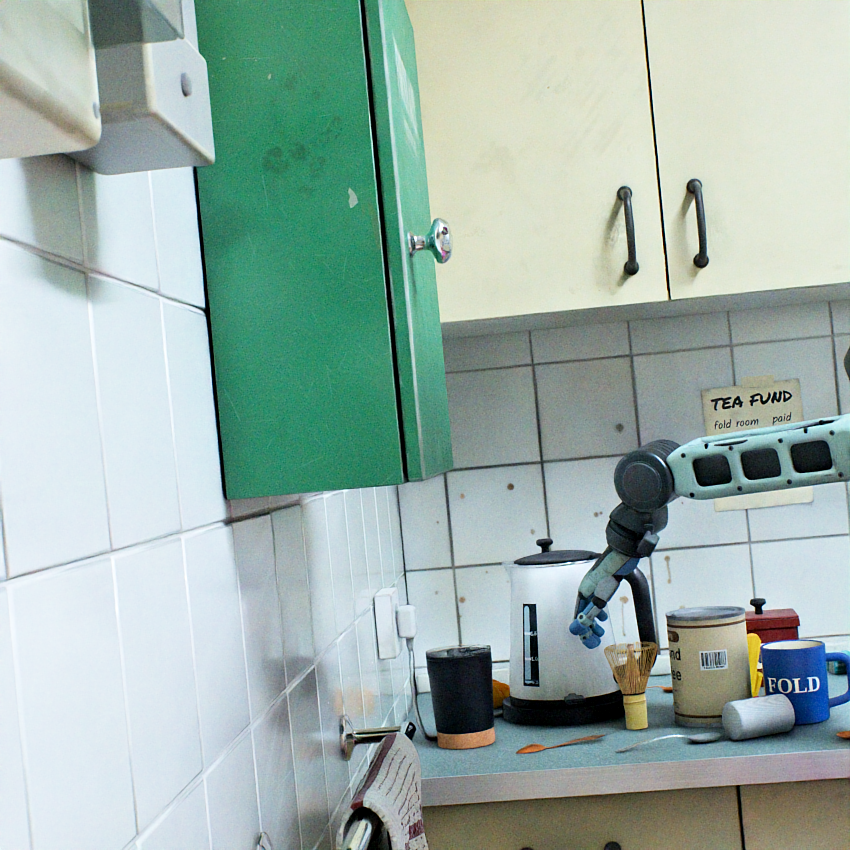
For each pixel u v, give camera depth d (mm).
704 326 2264
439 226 1073
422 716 2101
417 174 1252
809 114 1954
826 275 1953
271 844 1065
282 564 1271
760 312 2256
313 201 1051
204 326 1054
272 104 1053
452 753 1832
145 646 829
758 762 1669
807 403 2250
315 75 1050
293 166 1052
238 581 1090
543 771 1693
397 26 1177
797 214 1956
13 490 646
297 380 1053
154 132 715
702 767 1675
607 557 1836
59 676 683
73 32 576
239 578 1092
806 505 2251
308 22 1051
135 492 837
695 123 1969
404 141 1139
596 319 2184
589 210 1983
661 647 2274
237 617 1073
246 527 1134
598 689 1958
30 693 644
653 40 1974
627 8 1977
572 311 2004
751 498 2255
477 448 2300
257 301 1055
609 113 1980
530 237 1991
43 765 652
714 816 1702
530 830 1723
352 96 1048
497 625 2298
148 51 681
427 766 1771
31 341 687
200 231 1068
